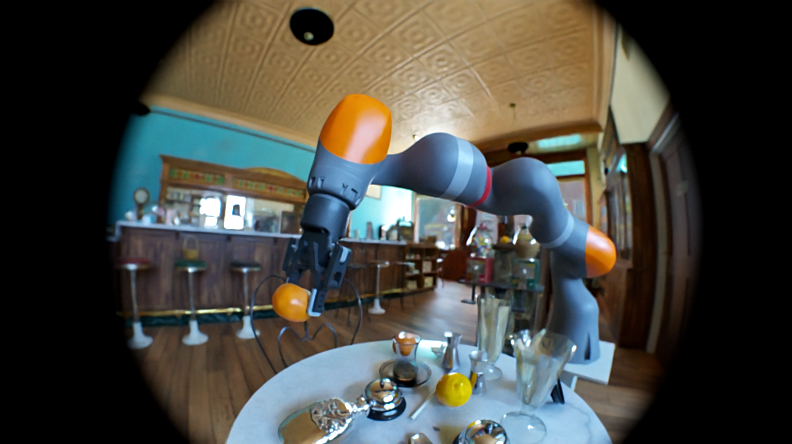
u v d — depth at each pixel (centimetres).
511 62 248.1
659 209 130.7
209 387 91.0
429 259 518.6
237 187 403.9
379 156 34.7
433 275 507.3
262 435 19.2
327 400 26.3
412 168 40.7
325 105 386.8
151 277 135.3
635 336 140.9
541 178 40.3
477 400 31.5
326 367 40.5
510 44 215.8
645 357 118.5
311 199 30.4
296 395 29.6
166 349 108.4
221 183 375.6
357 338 213.8
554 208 43.7
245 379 111.5
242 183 412.1
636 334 140.6
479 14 179.2
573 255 53.7
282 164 486.6
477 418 26.8
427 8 180.2
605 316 234.0
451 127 467.4
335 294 312.1
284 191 491.8
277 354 155.6
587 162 449.6
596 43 165.7
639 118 142.5
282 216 487.7
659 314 122.1
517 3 152.6
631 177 155.9
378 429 24.7
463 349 52.8
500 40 212.7
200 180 339.9
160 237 144.9
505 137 472.7
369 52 256.1
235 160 397.7
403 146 586.5
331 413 23.6
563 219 48.4
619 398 85.0
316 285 27.5
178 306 154.2
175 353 109.0
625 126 191.6
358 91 349.2
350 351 49.4
